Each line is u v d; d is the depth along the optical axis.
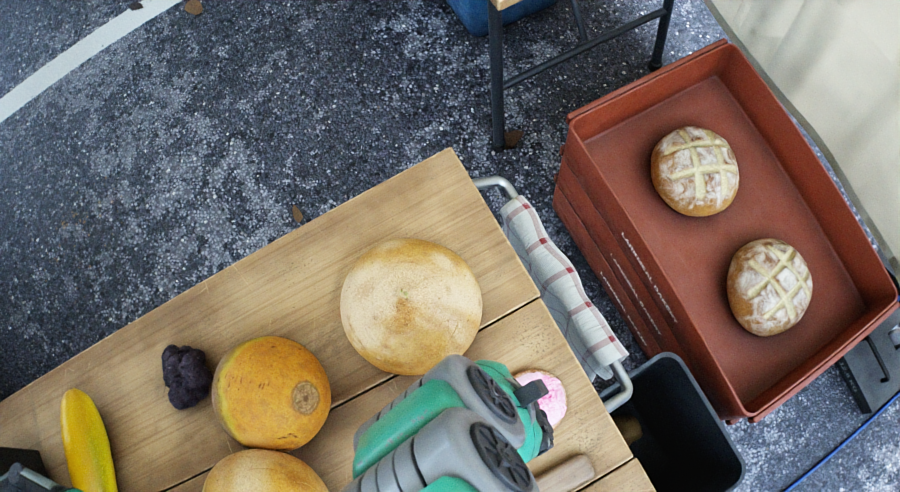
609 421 0.659
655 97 1.249
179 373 0.653
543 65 1.348
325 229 0.741
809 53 1.220
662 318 1.169
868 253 1.060
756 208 1.209
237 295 0.724
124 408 0.689
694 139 1.160
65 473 0.665
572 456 0.650
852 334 1.012
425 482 0.296
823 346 1.112
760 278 1.072
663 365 1.080
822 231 1.184
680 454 1.233
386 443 0.346
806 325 1.132
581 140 1.258
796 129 1.124
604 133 1.273
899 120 1.066
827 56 1.173
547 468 0.648
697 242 1.196
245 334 0.709
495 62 1.243
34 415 0.689
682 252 1.192
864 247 1.066
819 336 1.123
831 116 1.273
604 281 1.412
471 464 0.288
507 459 0.314
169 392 0.659
